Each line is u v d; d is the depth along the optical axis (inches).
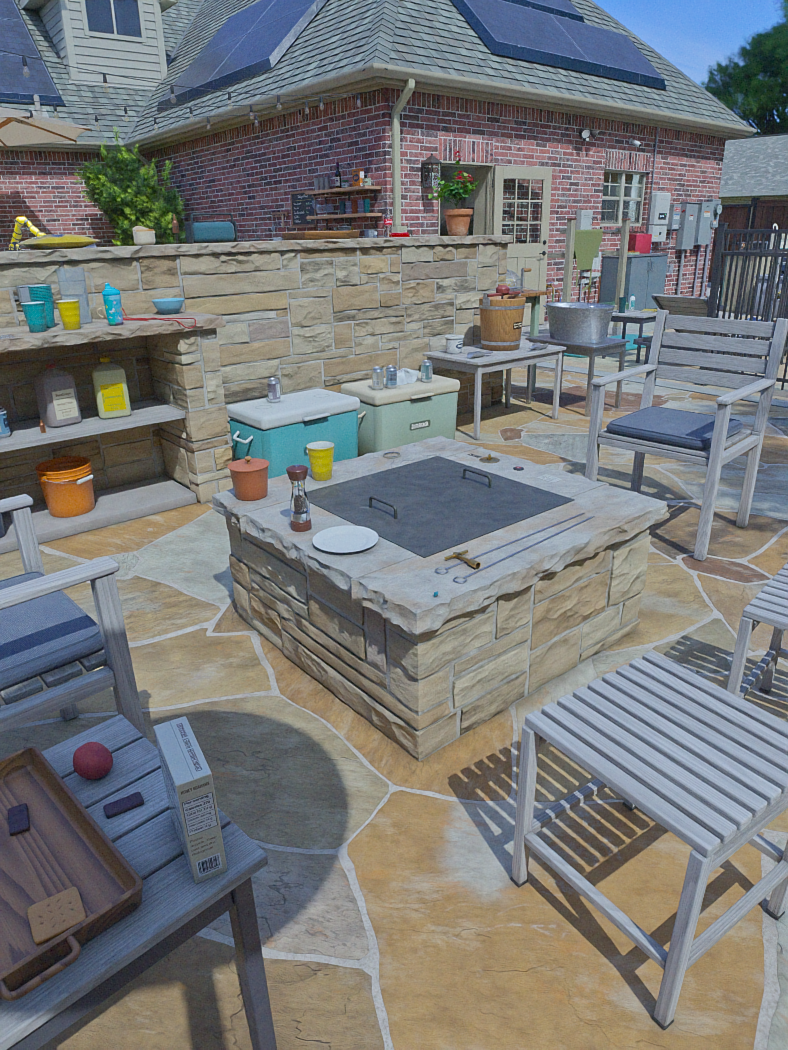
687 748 47.00
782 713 75.13
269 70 359.56
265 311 153.71
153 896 35.05
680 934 41.91
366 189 312.23
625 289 413.33
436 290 182.79
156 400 141.53
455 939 51.81
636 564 85.79
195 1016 46.74
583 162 385.40
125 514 130.11
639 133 408.72
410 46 297.34
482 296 193.31
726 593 100.27
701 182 463.78
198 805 34.15
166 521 130.27
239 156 397.32
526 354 177.89
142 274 134.61
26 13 500.06
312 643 80.58
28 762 43.35
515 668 75.38
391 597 63.87
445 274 182.81
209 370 130.97
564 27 382.28
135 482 145.29
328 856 59.20
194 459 134.85
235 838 38.49
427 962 50.17
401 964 50.07
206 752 71.60
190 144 438.14
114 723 47.89
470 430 185.09
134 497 136.88
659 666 55.91
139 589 105.30
